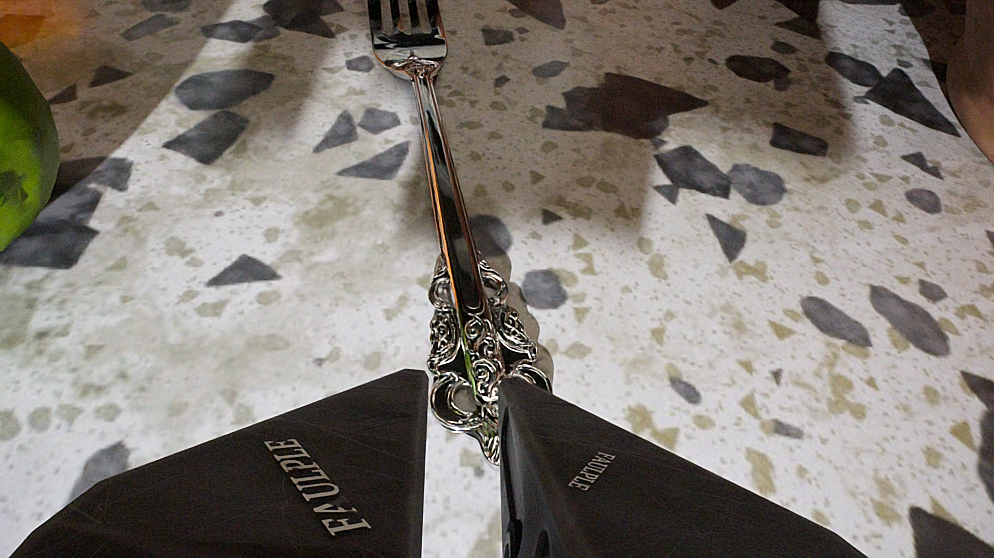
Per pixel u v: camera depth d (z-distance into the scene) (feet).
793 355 0.477
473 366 0.430
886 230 0.574
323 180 0.551
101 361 0.424
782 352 0.478
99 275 0.467
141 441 0.392
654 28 0.765
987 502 0.416
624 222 0.551
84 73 0.615
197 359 0.431
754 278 0.523
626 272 0.515
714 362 0.467
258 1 0.725
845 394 0.459
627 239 0.538
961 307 0.523
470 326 0.451
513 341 0.453
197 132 0.575
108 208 0.509
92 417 0.399
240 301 0.464
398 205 0.540
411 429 0.231
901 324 0.506
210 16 0.696
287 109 0.607
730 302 0.504
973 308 0.523
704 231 0.552
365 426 0.229
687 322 0.488
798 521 0.189
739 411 0.443
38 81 0.601
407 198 0.546
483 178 0.570
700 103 0.674
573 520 0.171
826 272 0.534
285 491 0.168
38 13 0.671
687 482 0.211
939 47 0.797
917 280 0.538
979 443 0.443
